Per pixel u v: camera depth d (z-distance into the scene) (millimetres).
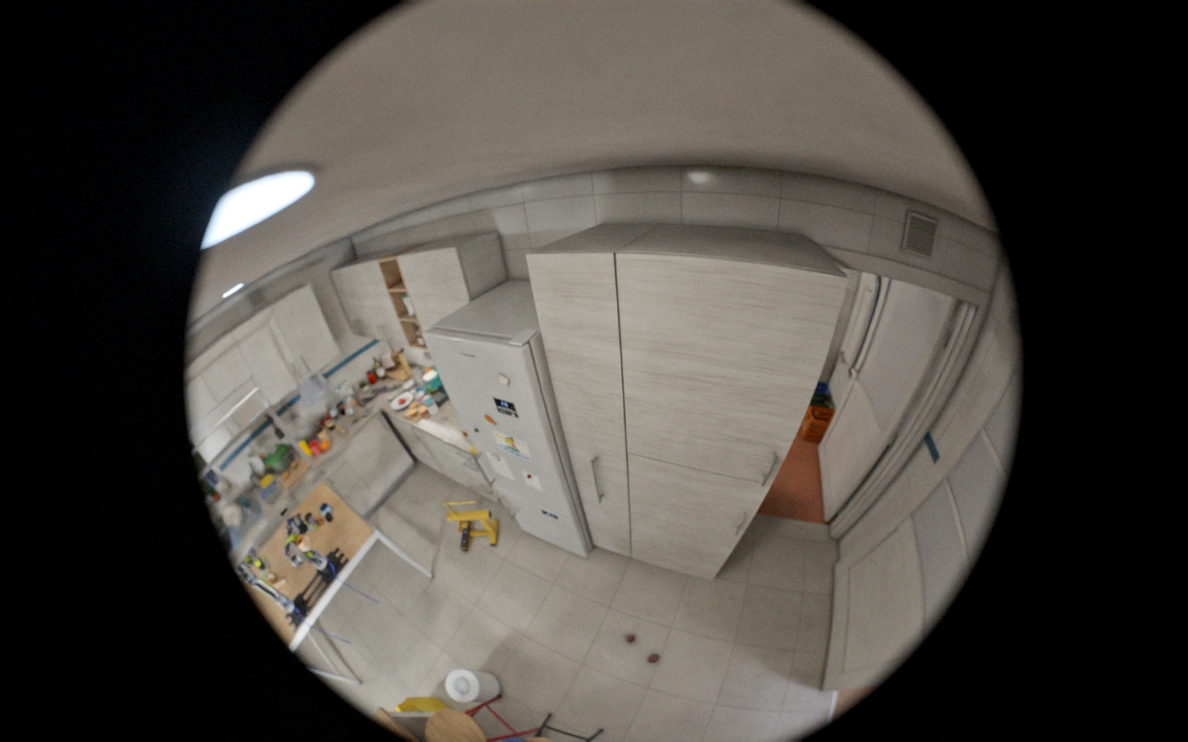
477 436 1512
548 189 1296
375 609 1544
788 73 94
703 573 1664
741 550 1935
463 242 1385
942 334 930
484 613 1664
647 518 1478
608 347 954
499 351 1032
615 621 1622
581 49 89
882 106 90
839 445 2100
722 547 1383
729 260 659
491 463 1643
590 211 1289
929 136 95
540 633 1561
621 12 59
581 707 1123
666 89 151
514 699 1150
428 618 1575
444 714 698
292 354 1669
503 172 662
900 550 965
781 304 659
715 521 1265
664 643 1458
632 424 1109
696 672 1256
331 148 113
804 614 1403
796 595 1538
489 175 663
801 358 707
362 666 1101
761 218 1017
